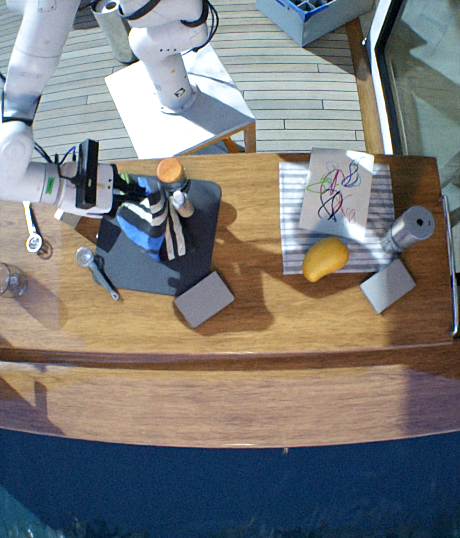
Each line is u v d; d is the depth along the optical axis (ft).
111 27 5.566
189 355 3.290
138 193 2.818
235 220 3.209
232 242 3.188
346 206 3.168
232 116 3.676
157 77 3.179
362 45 6.404
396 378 3.164
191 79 3.722
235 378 3.245
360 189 3.180
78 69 6.663
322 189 3.197
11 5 1.807
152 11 2.426
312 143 6.200
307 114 6.271
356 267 3.104
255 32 6.544
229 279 3.152
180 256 3.190
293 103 6.310
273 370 3.236
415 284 3.025
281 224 3.181
